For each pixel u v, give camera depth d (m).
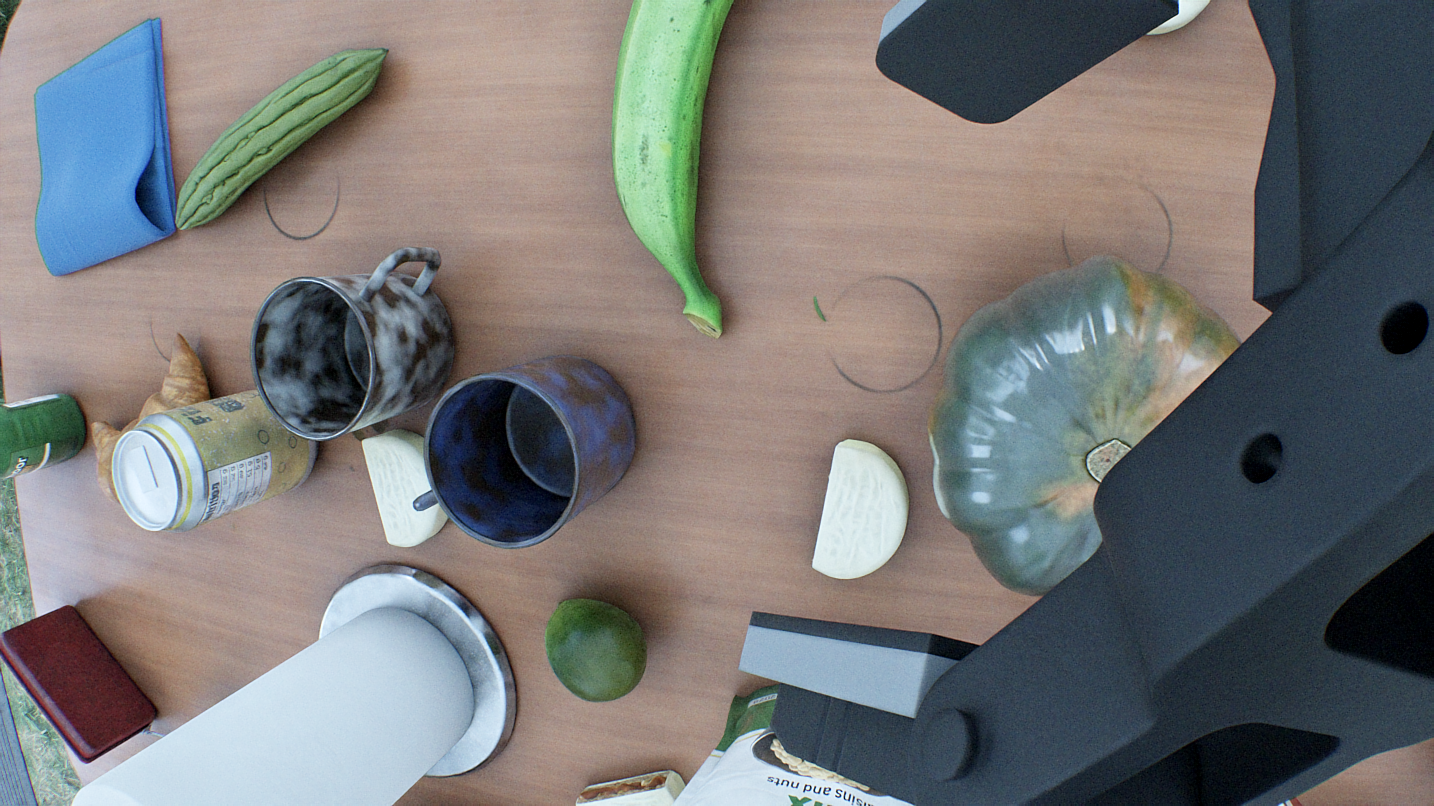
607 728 0.520
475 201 0.486
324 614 0.549
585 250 0.474
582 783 0.532
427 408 0.515
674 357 0.471
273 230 0.525
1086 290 0.325
